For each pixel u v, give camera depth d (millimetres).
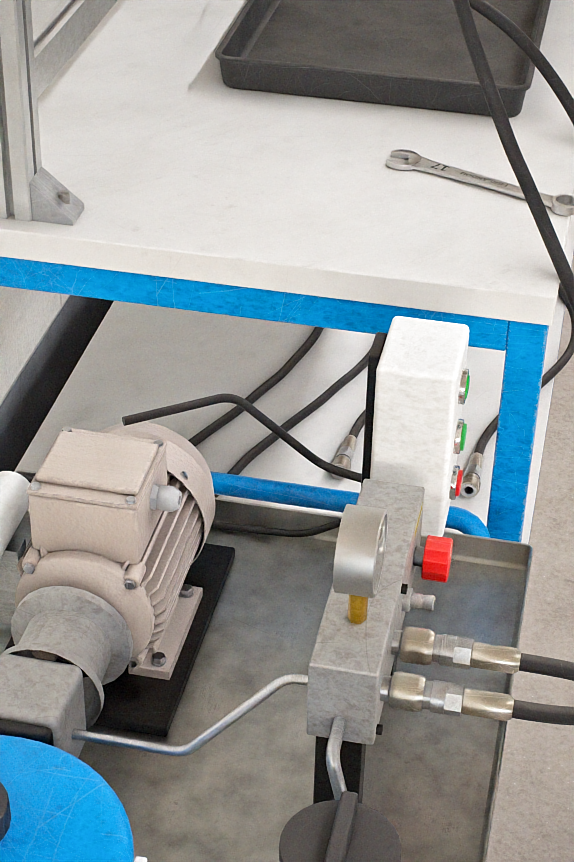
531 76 1784
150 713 1389
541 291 1496
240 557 1574
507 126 1493
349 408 2494
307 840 1132
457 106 1790
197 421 2459
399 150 1708
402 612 1308
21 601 1349
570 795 2147
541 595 2465
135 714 1388
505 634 1495
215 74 1870
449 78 1864
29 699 1242
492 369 2589
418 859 1284
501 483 1618
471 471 2330
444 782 1349
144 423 1495
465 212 1615
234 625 1497
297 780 1348
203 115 1781
